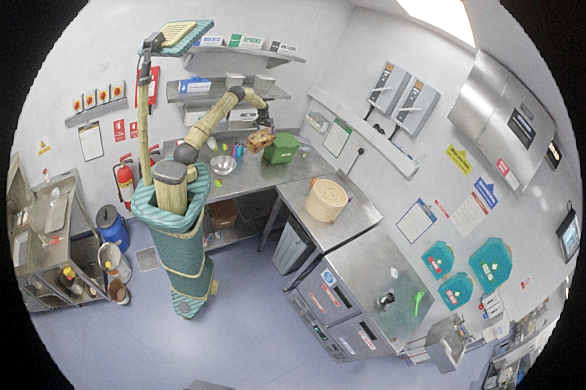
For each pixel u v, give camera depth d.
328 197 1.420
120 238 1.405
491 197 0.899
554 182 0.351
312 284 1.532
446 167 1.177
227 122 1.720
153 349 1.075
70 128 0.652
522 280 0.621
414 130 1.218
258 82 1.539
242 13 0.934
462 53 0.716
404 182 1.501
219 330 1.491
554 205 0.366
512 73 0.369
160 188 0.678
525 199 0.633
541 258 0.469
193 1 0.648
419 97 1.097
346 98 1.717
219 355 1.317
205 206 2.104
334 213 1.447
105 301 1.098
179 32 0.386
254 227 2.150
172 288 1.343
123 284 1.203
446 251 1.189
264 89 1.454
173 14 0.654
